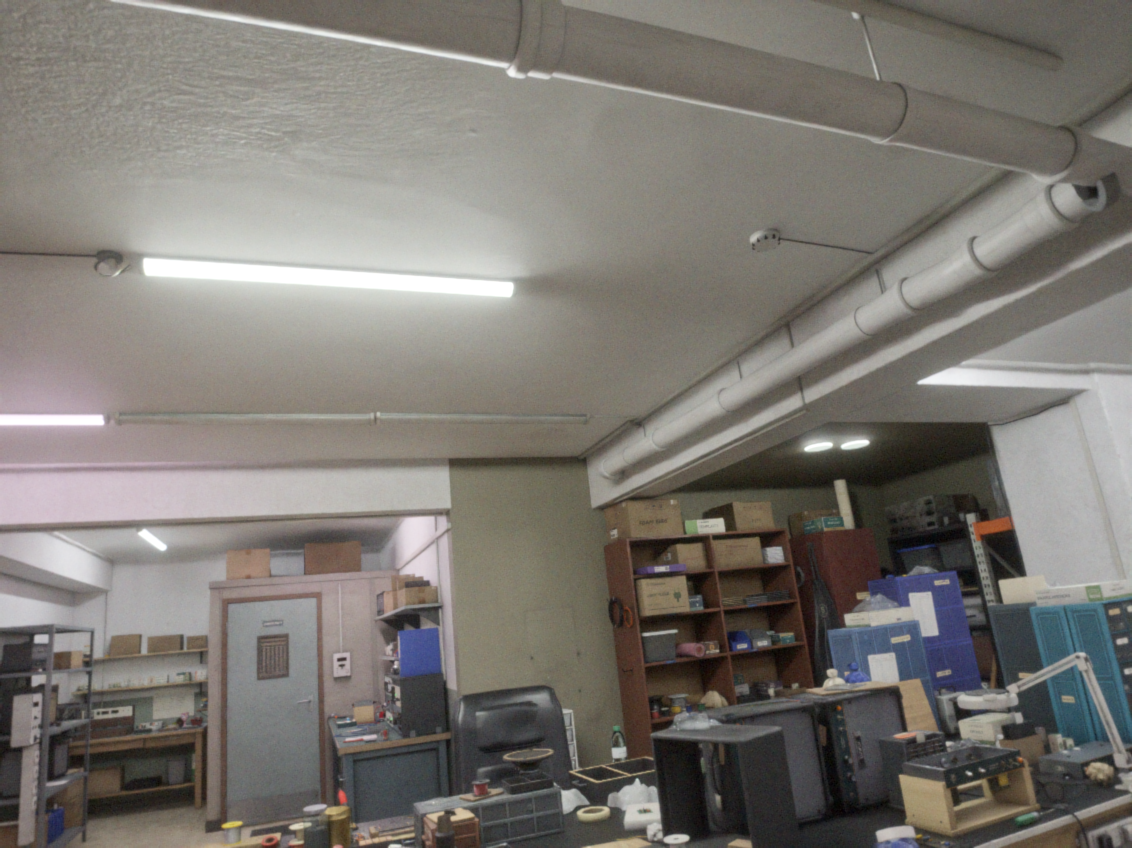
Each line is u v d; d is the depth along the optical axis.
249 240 2.103
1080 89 1.797
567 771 3.192
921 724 2.950
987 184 2.162
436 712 4.883
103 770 7.115
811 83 1.285
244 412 3.590
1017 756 1.963
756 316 3.069
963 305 2.283
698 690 5.077
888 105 1.352
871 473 5.752
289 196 1.920
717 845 1.931
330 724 6.056
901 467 5.622
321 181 1.873
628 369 3.563
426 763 4.805
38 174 1.710
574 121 1.751
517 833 2.219
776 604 5.338
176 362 2.902
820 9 1.479
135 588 8.016
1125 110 1.800
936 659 3.440
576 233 2.265
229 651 6.597
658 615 4.715
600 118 1.750
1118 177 1.628
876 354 2.639
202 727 7.393
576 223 2.207
